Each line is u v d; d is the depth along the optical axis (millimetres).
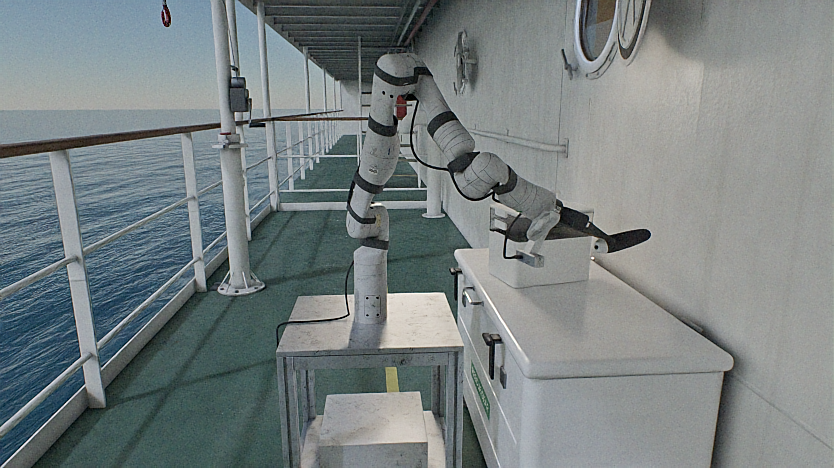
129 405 2179
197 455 1864
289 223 5597
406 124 5640
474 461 1827
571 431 1260
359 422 1609
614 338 1331
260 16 5674
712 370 1240
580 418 1254
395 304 1671
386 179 1375
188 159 3317
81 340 2090
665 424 1275
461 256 2074
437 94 1215
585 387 1236
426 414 1833
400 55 1214
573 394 1238
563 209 1193
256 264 4136
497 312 1506
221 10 3155
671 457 1298
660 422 1273
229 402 2199
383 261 1500
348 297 1734
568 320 1444
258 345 2726
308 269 4003
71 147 1943
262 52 5758
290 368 1365
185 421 2067
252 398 2229
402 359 1381
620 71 1842
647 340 1319
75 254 2012
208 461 1832
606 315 1478
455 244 4717
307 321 1527
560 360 1218
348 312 1559
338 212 6174
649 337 1336
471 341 1903
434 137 1185
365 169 1357
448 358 1388
